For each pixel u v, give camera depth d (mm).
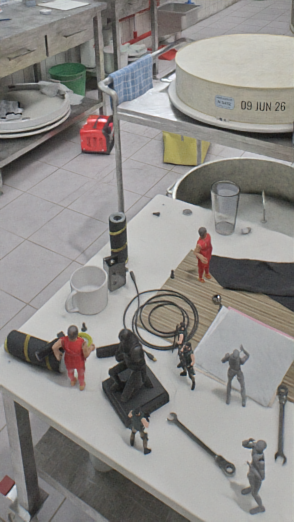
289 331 1240
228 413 1056
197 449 992
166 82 2065
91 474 1278
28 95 3607
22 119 3132
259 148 1604
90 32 3462
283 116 1647
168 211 1712
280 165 2327
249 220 2225
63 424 1047
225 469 949
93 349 1103
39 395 1109
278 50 1971
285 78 1694
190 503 906
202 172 2340
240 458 973
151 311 1308
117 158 1946
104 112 3693
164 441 1008
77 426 1043
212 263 1467
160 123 1788
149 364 1171
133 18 5007
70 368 1103
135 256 1511
